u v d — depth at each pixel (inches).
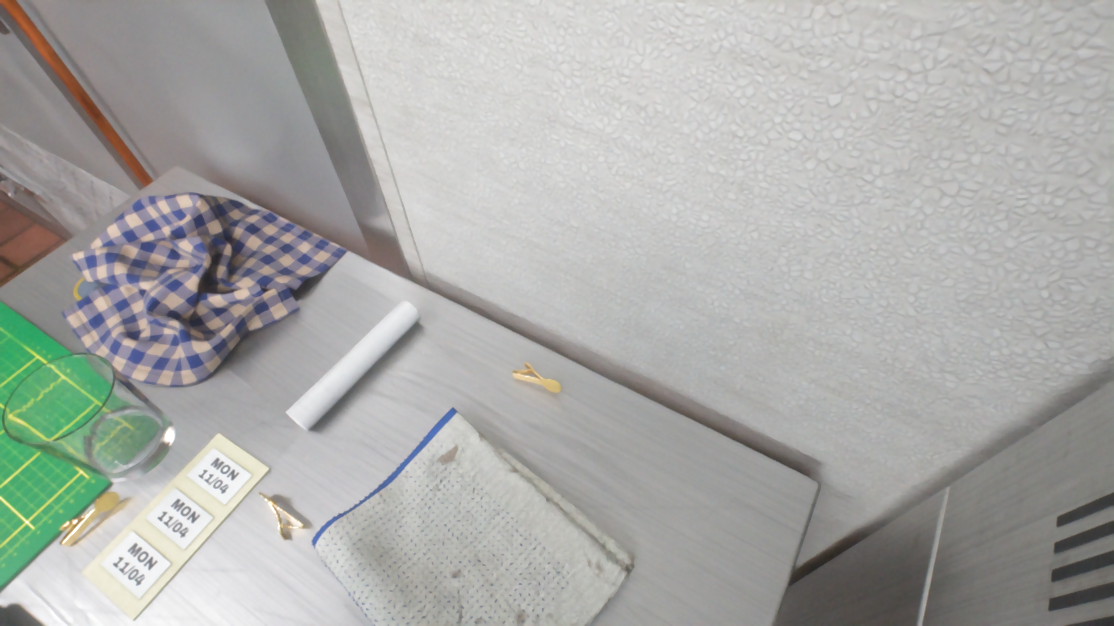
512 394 21.23
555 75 14.25
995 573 12.00
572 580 16.93
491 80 15.50
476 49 14.99
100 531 18.74
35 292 24.79
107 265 23.81
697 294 17.36
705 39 11.61
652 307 19.02
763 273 15.34
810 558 26.49
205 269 22.53
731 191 13.97
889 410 16.59
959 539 14.06
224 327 23.17
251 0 18.49
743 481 19.09
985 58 9.39
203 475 19.65
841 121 11.36
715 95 12.38
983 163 10.55
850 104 11.04
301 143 23.56
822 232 13.45
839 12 10.02
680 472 19.33
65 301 24.45
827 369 16.73
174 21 21.91
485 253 22.16
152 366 22.22
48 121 40.63
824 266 14.12
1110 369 12.13
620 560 17.35
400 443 20.23
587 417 20.60
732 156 13.25
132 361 22.22
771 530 18.15
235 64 21.83
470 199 20.07
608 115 14.27
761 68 11.44
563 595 16.70
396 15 15.61
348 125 20.40
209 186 28.48
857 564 20.01
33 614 17.35
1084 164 9.73
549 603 16.61
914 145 10.96
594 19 12.59
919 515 16.92
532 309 23.39
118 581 17.77
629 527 18.33
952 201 11.34
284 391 21.34
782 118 11.95
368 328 22.86
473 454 19.22
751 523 18.29
